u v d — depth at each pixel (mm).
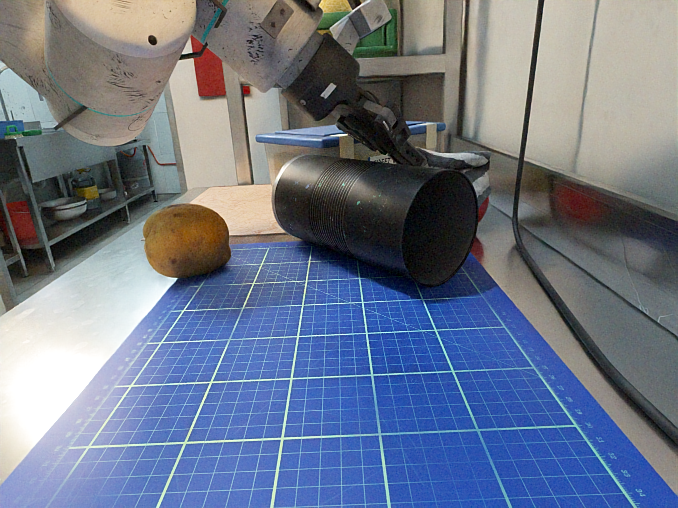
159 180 5128
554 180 461
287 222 479
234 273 438
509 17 631
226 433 229
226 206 724
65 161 3041
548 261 440
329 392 257
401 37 1631
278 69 399
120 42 305
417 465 204
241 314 354
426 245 438
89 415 248
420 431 224
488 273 407
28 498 197
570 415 229
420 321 330
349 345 303
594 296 364
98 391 268
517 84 615
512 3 618
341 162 437
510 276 410
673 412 234
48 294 423
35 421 252
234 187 874
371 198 370
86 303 400
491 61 712
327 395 254
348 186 397
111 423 241
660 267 313
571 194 428
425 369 273
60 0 289
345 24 433
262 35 381
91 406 255
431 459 207
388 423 230
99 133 438
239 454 215
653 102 353
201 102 1728
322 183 425
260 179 1835
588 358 283
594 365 276
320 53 409
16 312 389
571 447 209
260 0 371
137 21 309
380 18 412
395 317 337
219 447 220
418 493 190
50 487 202
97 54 316
